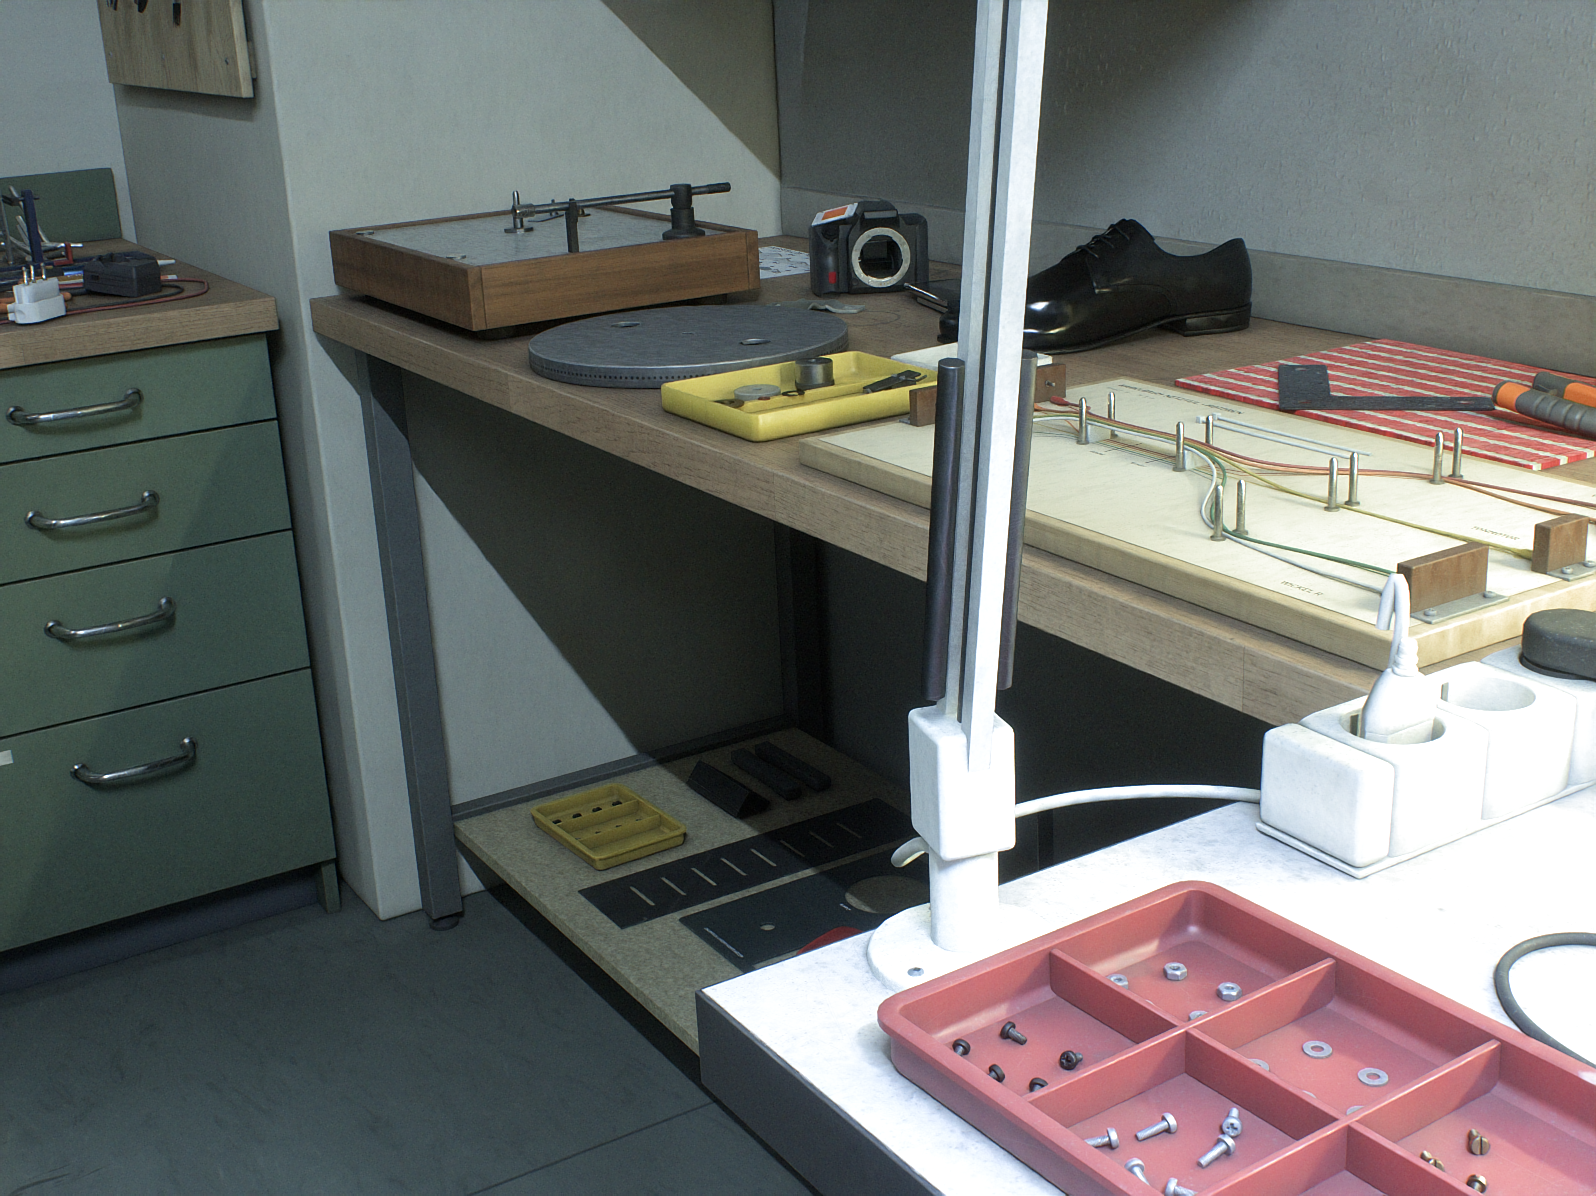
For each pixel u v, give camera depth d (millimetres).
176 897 2340
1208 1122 576
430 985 2288
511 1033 2176
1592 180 1480
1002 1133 571
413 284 1945
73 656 2203
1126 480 1209
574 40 2292
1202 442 1231
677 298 1940
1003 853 2235
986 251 580
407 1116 2028
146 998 2291
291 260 2195
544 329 1916
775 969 684
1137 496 1173
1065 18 1959
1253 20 1743
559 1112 2021
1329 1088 590
